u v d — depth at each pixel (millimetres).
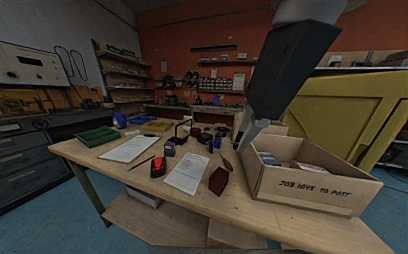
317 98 721
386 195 1200
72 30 1484
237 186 350
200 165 444
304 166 320
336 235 226
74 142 580
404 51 1265
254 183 289
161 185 342
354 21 1475
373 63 1534
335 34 72
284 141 445
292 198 261
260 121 133
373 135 538
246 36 1941
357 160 631
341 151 657
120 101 2056
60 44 1391
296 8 77
